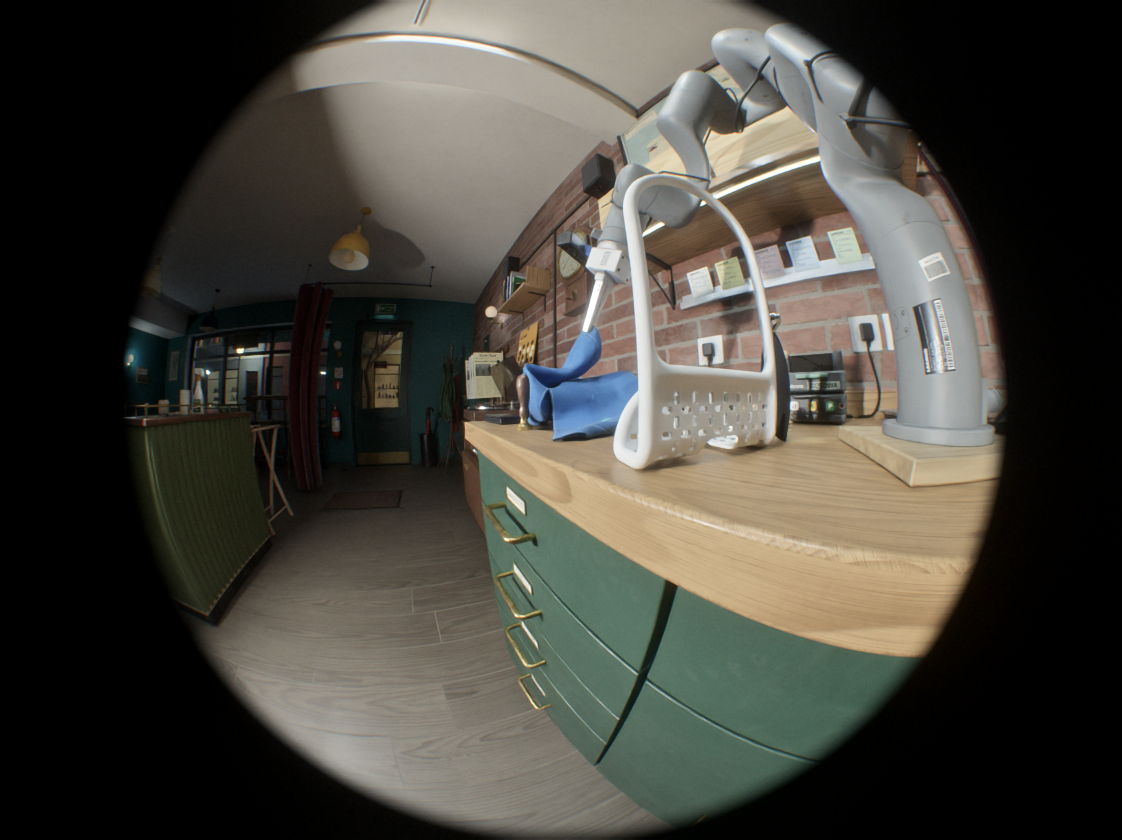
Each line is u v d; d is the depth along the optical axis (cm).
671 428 14.2
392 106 43.5
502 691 40.9
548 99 57.9
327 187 77.6
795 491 7.9
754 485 9.8
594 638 16.7
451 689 37.4
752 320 52.7
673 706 7.7
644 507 10.3
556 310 142.5
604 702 14.0
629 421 18.4
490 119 74.4
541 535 25.5
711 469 13.5
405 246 188.6
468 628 69.1
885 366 22.0
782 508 6.8
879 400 23.4
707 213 43.6
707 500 9.2
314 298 155.6
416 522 156.7
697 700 6.6
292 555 69.1
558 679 23.5
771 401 16.3
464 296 338.5
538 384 35.4
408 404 321.2
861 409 27.7
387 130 58.8
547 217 153.6
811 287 36.4
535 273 142.6
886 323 20.1
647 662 11.9
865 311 24.9
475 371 205.4
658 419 13.9
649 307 13.5
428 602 79.5
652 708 9.1
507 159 109.6
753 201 34.2
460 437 363.2
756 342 52.3
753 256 16.1
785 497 7.7
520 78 43.5
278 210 64.6
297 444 151.1
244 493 51.8
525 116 75.6
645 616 12.2
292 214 79.1
